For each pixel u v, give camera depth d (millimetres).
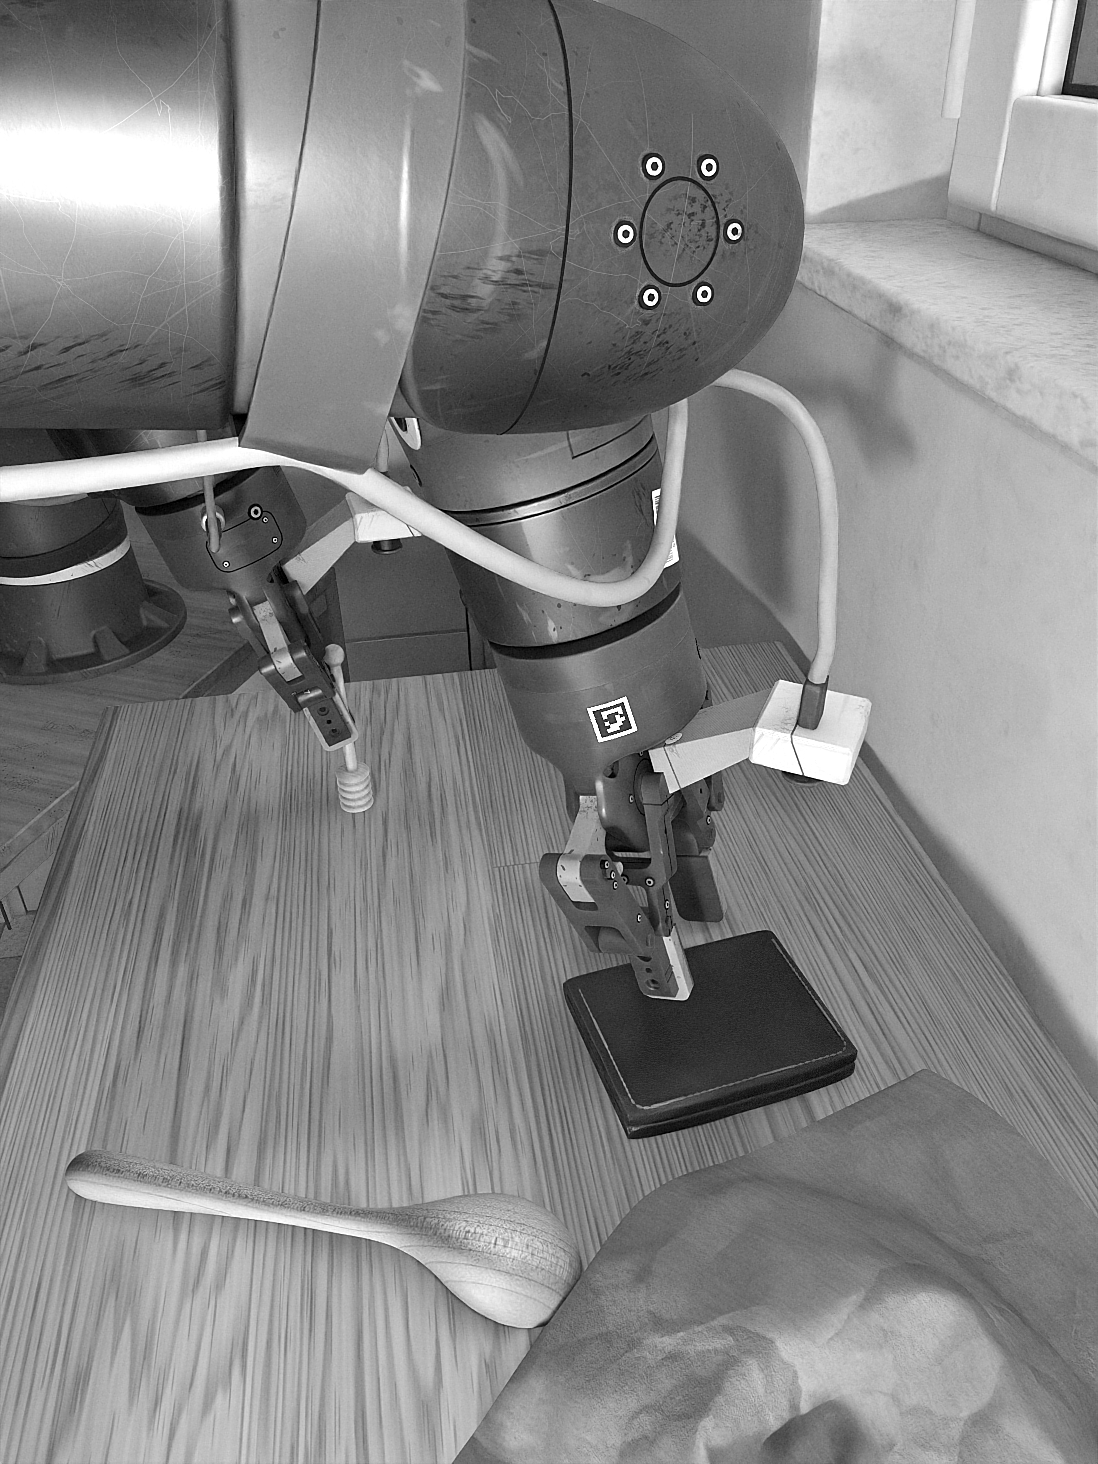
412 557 1665
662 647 406
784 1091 506
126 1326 430
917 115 750
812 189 764
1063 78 654
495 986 575
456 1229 430
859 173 764
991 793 602
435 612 1718
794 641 885
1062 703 526
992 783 599
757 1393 357
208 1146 498
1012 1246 446
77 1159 472
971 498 590
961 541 605
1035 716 551
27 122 172
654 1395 366
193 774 740
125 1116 513
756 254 241
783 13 770
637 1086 498
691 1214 432
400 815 698
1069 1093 510
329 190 191
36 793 883
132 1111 515
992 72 671
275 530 575
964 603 609
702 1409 352
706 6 932
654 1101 491
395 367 212
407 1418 400
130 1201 462
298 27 189
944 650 638
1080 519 497
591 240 216
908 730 696
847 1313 374
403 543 1651
